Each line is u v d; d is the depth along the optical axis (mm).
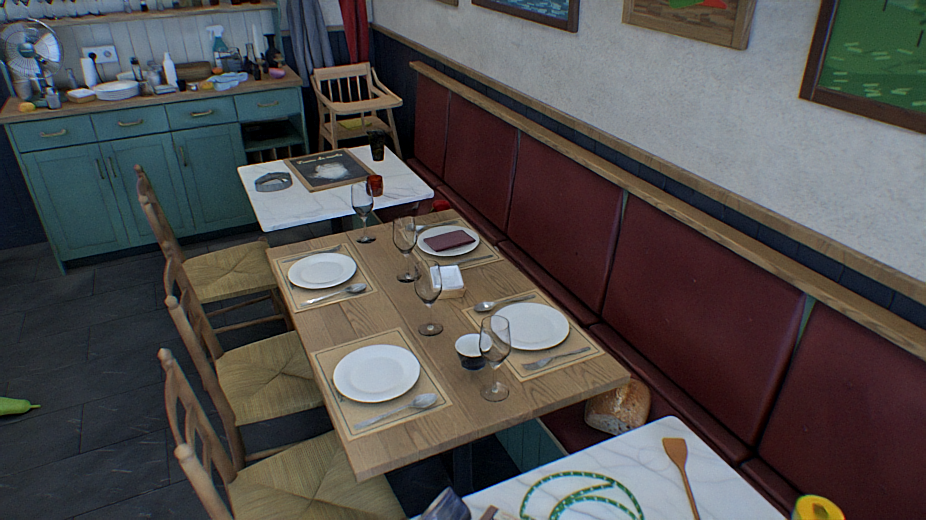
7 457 2339
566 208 2303
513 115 2539
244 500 1604
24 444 2394
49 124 3132
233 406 1908
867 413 1366
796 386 1518
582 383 1517
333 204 2439
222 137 3516
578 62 2159
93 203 3384
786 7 1405
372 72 3908
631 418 1706
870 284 1358
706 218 1704
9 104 3225
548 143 2287
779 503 1557
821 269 1460
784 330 1530
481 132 2835
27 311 3182
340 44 4064
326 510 1583
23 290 3357
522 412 1437
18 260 3643
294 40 3828
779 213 1545
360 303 1838
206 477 1228
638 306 2005
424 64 3348
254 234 3866
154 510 2121
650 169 1925
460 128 3025
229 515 1299
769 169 1543
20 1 3256
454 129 3087
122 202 3437
